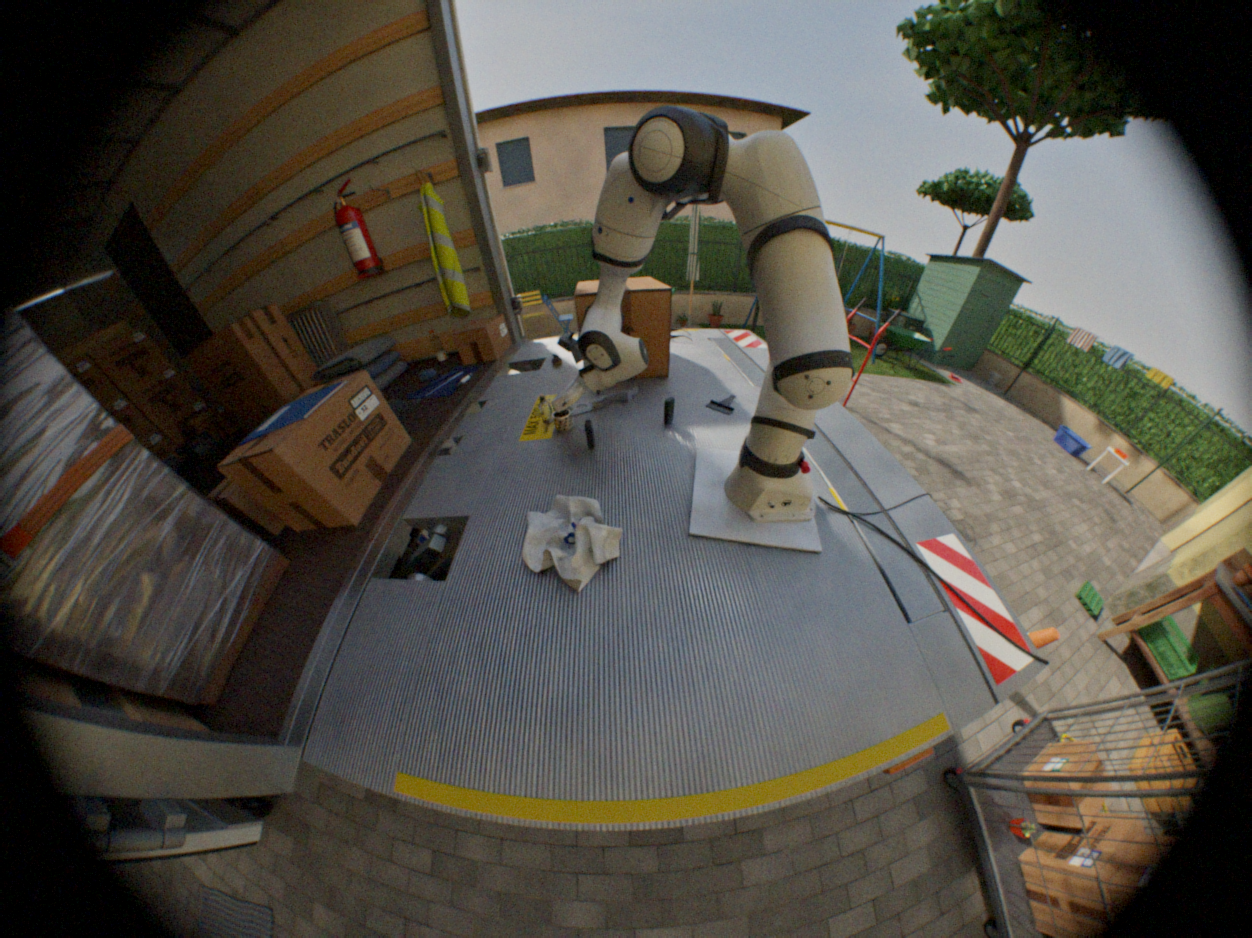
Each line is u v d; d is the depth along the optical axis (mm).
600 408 901
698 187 224
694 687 351
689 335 1471
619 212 308
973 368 3868
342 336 1286
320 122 471
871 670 328
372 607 431
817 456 695
